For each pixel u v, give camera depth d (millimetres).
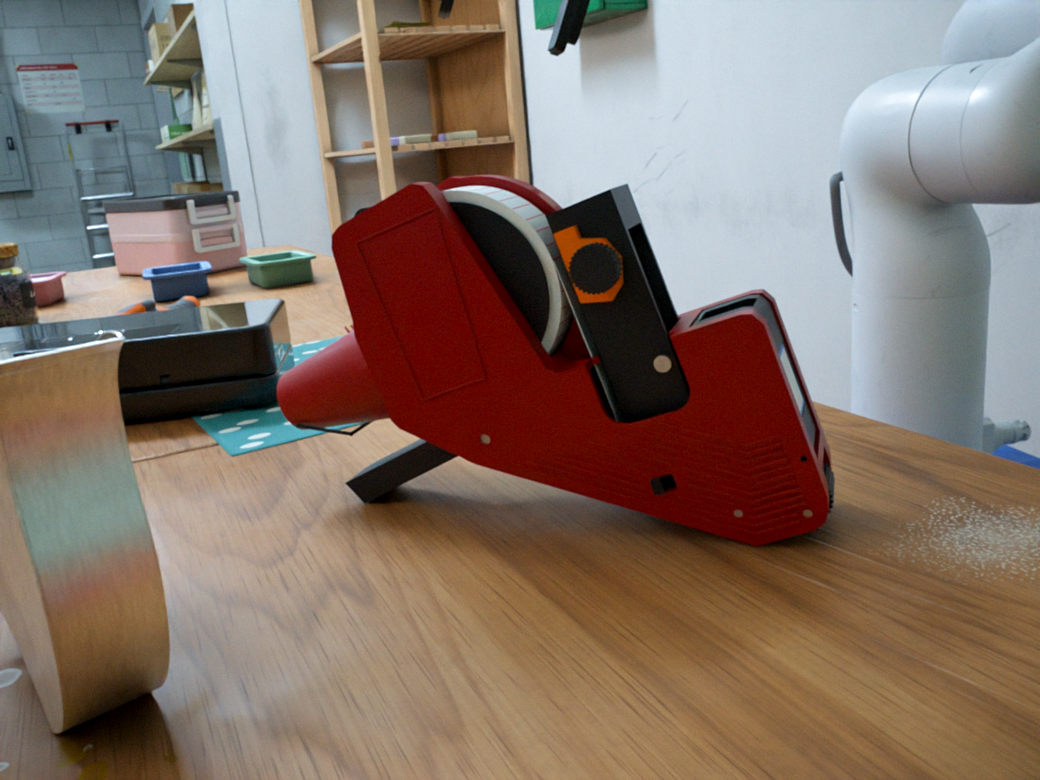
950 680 224
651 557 303
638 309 305
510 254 317
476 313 317
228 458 445
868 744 204
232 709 239
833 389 1639
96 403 203
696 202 1900
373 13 2267
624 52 2035
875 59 1418
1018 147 531
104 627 208
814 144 1568
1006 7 607
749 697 225
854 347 685
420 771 209
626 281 304
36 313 926
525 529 333
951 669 229
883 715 214
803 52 1551
